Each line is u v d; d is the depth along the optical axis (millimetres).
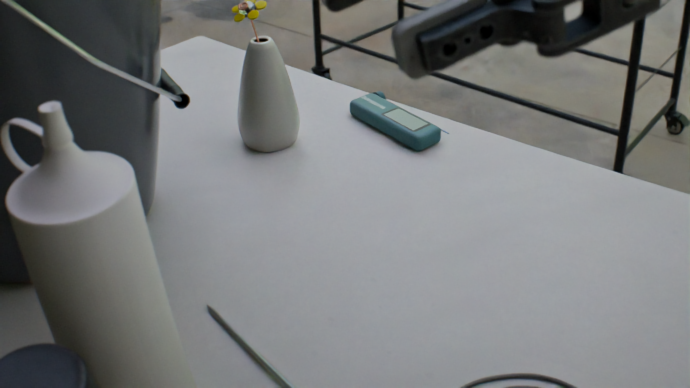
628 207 575
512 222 555
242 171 616
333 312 449
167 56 869
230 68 838
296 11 3284
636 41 1654
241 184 595
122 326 272
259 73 625
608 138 2162
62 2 374
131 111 458
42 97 382
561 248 522
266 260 498
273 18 3180
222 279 474
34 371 224
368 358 410
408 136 660
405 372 400
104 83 422
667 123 2175
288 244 518
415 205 576
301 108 742
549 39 235
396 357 412
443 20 236
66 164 258
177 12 3242
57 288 254
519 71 2659
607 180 616
